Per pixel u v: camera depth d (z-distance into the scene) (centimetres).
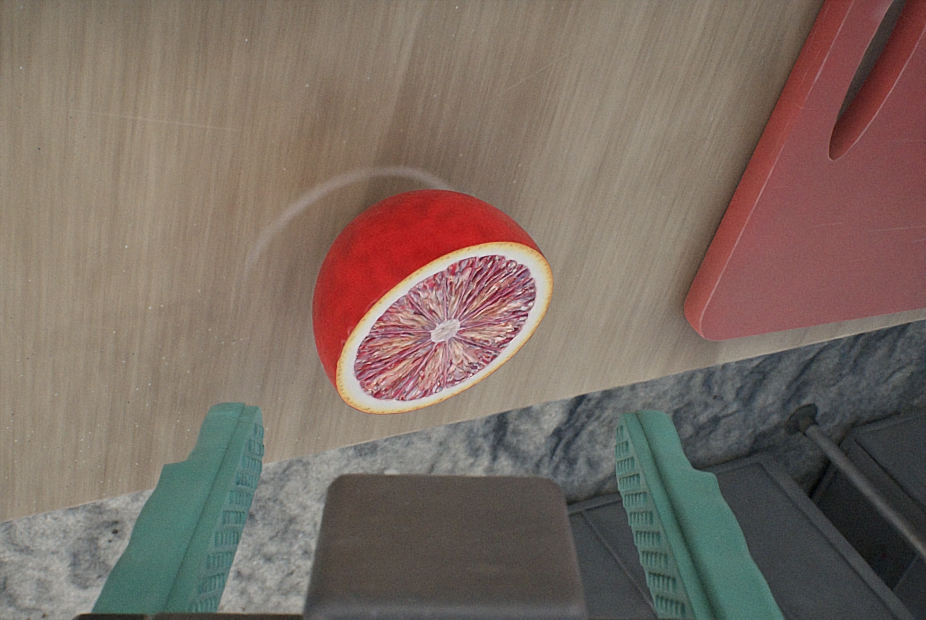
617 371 51.6
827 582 201.4
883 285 55.1
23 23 30.1
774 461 220.1
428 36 36.1
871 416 235.2
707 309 49.7
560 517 16.4
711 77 43.1
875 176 49.5
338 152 37.2
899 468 226.4
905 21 45.7
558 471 195.3
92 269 35.6
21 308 35.3
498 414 178.2
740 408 210.4
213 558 22.6
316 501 170.6
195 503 23.5
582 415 188.7
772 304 51.7
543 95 39.8
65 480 40.3
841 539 208.8
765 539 205.7
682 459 26.2
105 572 158.8
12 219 33.3
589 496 203.9
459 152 39.6
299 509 169.9
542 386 49.7
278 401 42.8
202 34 32.6
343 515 16.2
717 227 48.7
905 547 226.1
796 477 236.9
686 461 26.2
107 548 156.1
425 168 39.3
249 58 33.7
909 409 241.0
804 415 220.6
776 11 42.6
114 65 31.9
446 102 38.0
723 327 51.0
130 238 35.6
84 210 34.2
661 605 23.0
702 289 49.6
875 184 49.8
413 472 177.1
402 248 35.0
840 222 50.3
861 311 55.6
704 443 211.8
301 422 44.1
